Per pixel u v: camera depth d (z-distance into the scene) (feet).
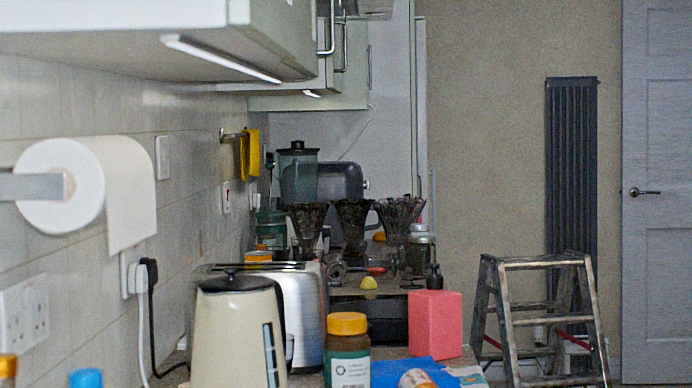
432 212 15.691
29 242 3.903
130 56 3.956
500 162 16.204
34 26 2.803
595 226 16.020
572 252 13.851
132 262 5.396
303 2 5.478
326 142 12.333
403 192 12.353
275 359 4.859
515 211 16.262
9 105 3.718
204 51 3.432
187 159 7.124
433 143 16.214
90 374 3.113
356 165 11.549
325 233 10.879
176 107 6.771
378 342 6.650
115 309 5.139
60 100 4.313
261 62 4.534
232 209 9.231
